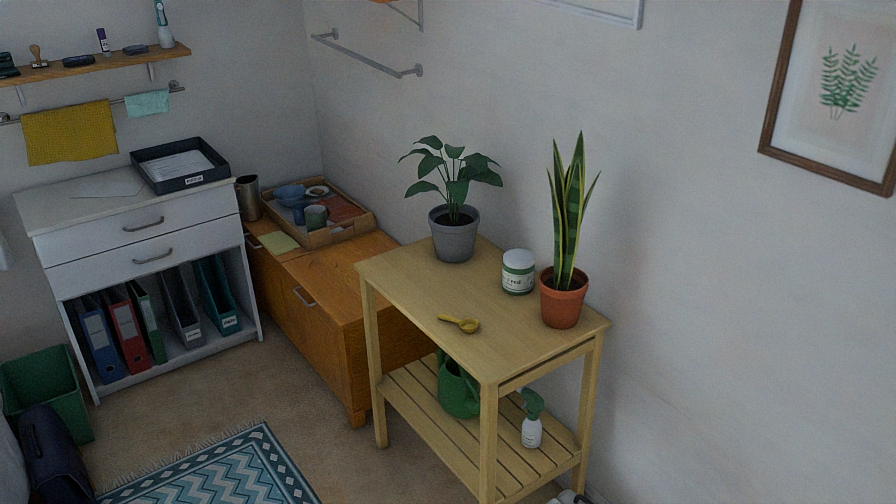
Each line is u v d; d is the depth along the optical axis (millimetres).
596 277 1813
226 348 2883
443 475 2309
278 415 2554
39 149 2355
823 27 1131
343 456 2384
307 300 2471
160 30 2415
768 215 1339
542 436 2057
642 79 1485
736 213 1397
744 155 1341
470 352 1688
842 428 1354
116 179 2498
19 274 2565
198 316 2728
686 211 1500
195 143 2710
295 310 2635
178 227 2474
